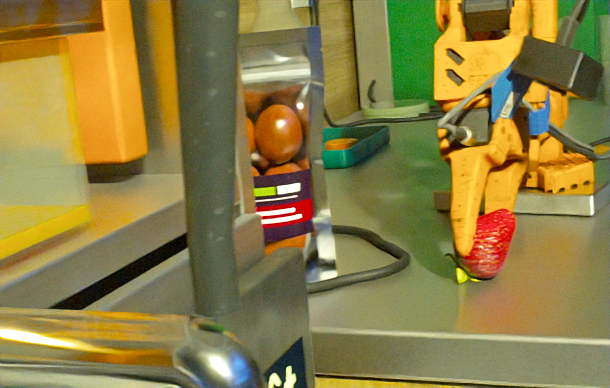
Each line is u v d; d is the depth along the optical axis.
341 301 0.594
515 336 0.507
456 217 0.587
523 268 0.622
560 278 0.593
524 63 0.564
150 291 0.348
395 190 0.914
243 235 0.425
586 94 0.565
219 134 0.175
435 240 0.715
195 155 0.175
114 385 0.192
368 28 1.545
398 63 1.539
